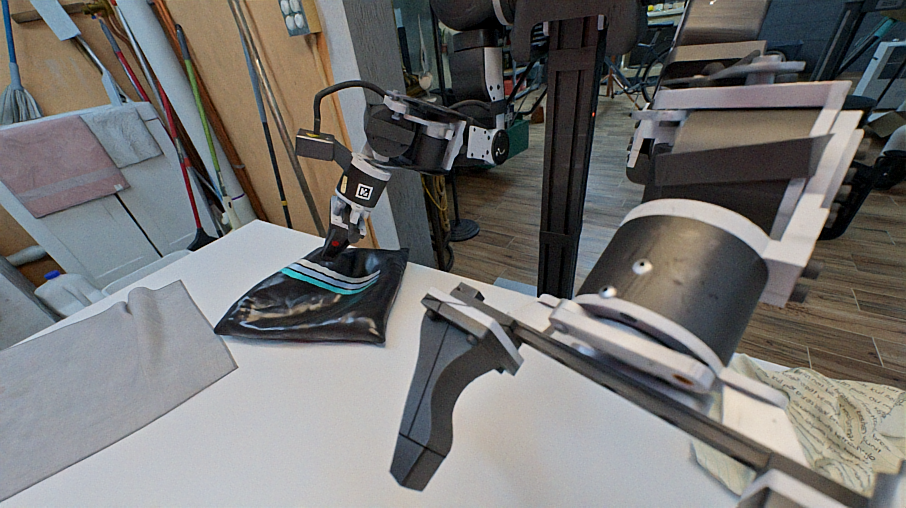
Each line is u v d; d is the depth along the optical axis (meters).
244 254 0.688
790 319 1.353
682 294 0.112
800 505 0.076
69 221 1.595
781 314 1.378
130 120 1.664
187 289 0.608
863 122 2.614
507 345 0.156
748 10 0.299
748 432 0.101
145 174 1.779
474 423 0.340
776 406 0.102
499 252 1.991
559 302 0.137
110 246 1.735
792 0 4.221
